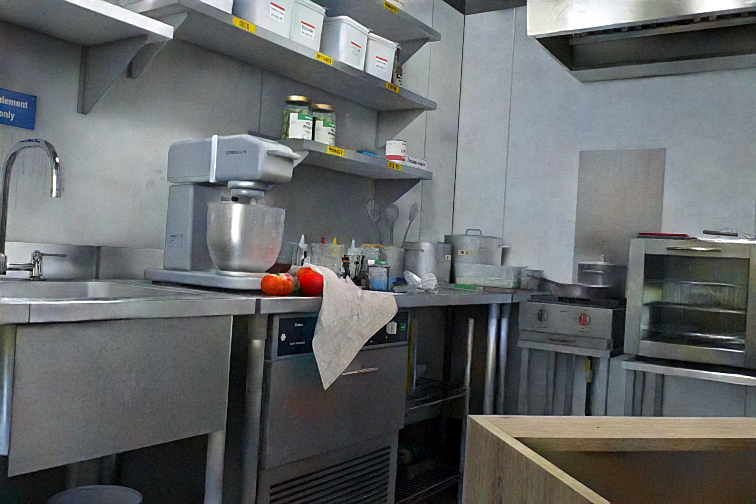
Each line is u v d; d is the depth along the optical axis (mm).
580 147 3572
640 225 3382
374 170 2992
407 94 3006
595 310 2832
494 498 798
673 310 3178
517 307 3729
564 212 3605
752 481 982
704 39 3066
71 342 1318
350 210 3177
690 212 3262
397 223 3502
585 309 2855
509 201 3781
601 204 3493
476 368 3848
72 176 2054
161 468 2054
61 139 2020
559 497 647
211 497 1680
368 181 3282
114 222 2177
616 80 3482
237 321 1902
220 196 2167
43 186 1982
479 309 3854
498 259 3597
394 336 2306
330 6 2854
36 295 1826
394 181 3253
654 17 2691
